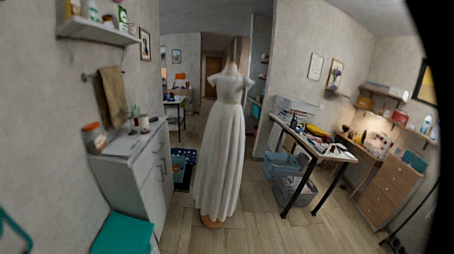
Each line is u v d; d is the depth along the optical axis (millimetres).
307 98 1370
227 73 603
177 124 2482
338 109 1279
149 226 711
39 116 301
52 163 376
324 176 1587
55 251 342
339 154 686
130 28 666
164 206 1097
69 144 466
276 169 1505
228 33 2924
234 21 2122
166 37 3185
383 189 574
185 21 2302
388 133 621
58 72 350
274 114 1534
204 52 5830
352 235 722
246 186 1577
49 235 329
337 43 873
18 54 170
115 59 717
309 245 829
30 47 204
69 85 422
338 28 774
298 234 949
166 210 1166
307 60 1136
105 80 572
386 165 560
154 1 1048
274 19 1047
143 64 1117
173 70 3677
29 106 254
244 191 1509
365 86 924
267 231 1048
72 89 444
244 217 1213
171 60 3527
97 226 651
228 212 989
